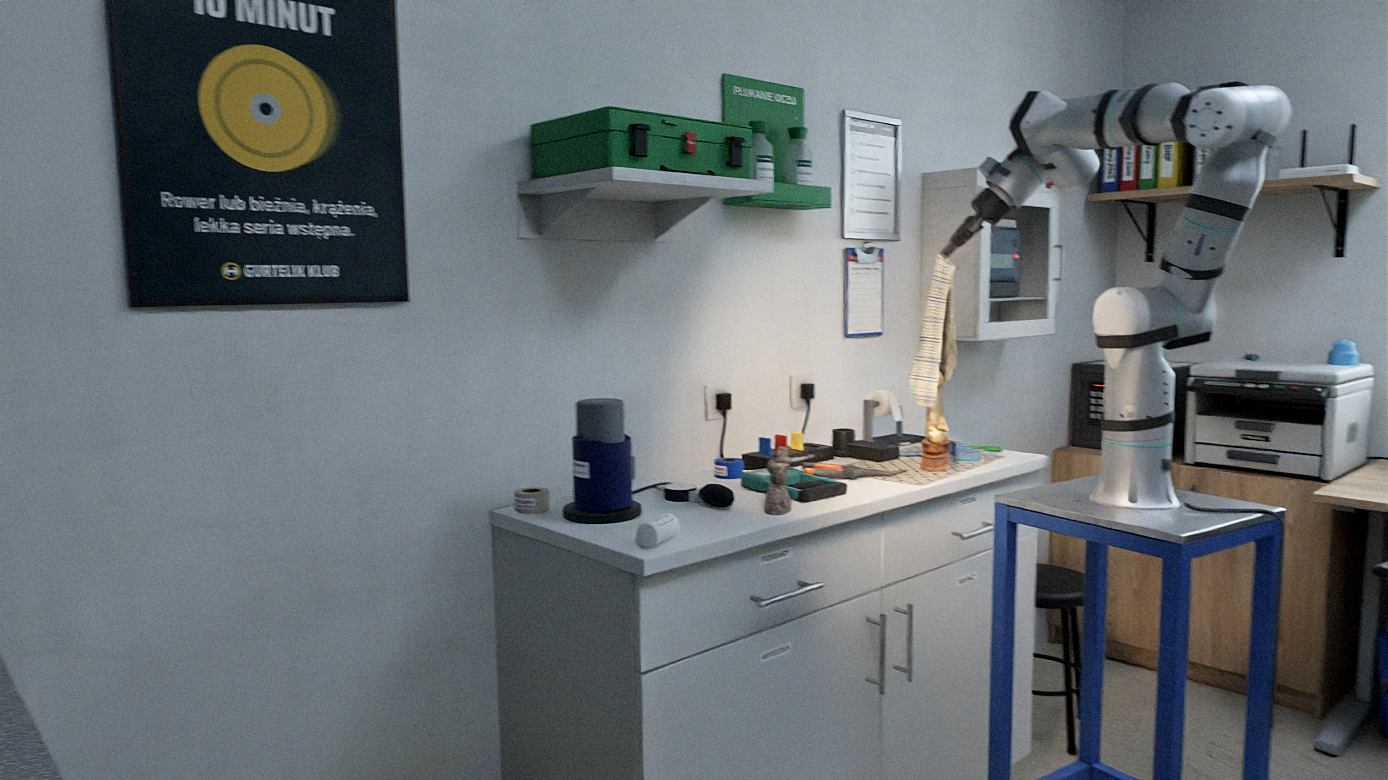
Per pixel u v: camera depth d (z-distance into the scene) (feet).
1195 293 5.945
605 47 6.534
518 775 6.225
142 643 4.889
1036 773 8.461
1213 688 10.180
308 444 5.381
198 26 4.806
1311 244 10.370
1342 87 10.044
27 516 4.518
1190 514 5.909
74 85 4.514
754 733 5.814
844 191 8.287
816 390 8.291
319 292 5.311
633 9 6.668
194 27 4.794
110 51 4.576
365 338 5.556
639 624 5.142
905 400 9.184
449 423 5.958
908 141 8.906
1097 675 7.178
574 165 5.770
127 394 4.759
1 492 4.443
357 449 5.574
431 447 5.889
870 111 8.499
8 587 4.489
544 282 6.348
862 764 6.586
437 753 6.076
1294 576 9.431
